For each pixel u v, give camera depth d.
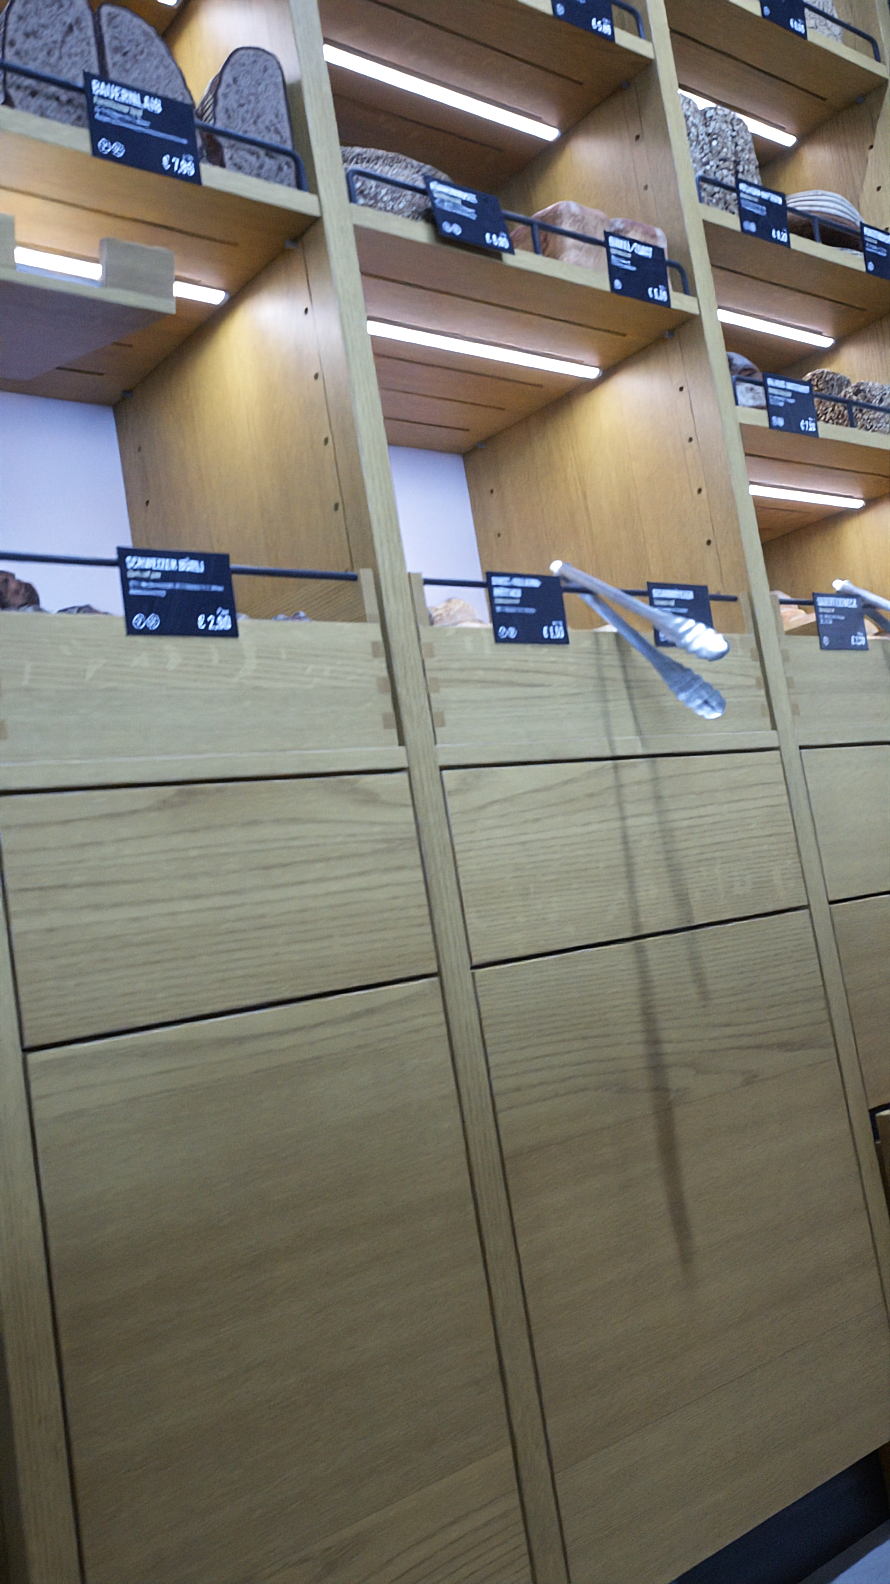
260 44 1.369
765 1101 1.475
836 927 1.611
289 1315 1.072
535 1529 1.182
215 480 1.484
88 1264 0.980
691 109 1.780
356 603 1.264
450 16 1.559
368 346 1.310
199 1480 1.004
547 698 1.382
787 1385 1.414
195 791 1.103
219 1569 1.001
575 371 1.754
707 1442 1.329
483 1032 1.247
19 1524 0.928
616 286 1.568
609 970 1.363
